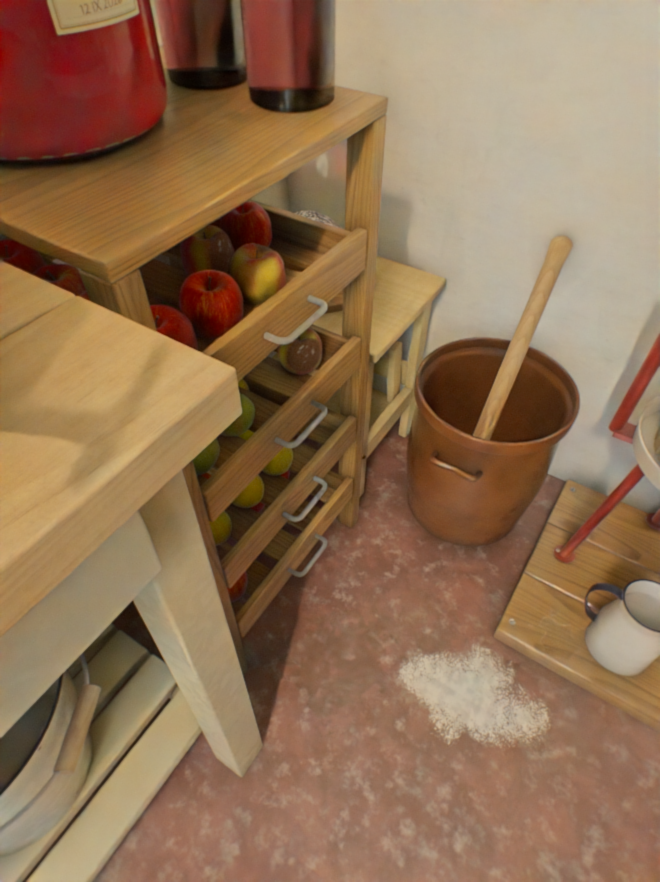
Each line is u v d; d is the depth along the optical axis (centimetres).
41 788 68.5
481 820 94.4
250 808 95.3
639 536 126.0
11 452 30.4
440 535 128.1
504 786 97.6
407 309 111.1
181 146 58.0
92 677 93.6
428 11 94.5
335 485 120.5
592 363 117.3
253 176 53.6
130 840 92.7
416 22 96.4
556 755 100.8
